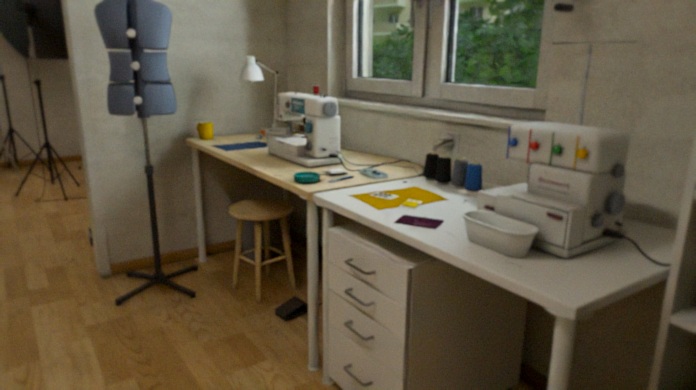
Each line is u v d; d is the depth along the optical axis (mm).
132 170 2844
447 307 1565
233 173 3181
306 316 2458
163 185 2957
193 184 3054
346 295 1728
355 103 2617
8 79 5438
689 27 1363
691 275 1162
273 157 2411
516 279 1108
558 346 1055
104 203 2801
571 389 1822
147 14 2335
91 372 2016
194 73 2915
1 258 3125
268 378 1985
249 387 1931
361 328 1678
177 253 3081
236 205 2630
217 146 2679
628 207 1563
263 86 3164
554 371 1072
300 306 2448
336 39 2830
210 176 3102
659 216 1492
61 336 2270
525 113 1948
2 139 5264
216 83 2997
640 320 1581
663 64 1427
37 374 2002
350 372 1715
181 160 2983
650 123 1477
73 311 2490
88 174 2714
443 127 2164
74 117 5856
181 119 2931
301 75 3093
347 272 1706
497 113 2057
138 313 2475
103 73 2658
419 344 1530
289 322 2402
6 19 4897
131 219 2899
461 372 1677
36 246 3323
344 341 1782
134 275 2840
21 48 4929
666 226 1480
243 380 1972
